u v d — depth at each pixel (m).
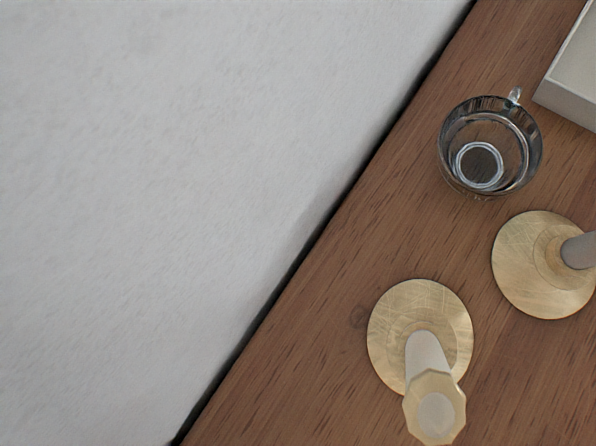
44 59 0.153
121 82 0.182
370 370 0.492
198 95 0.224
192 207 0.274
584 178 0.537
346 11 0.311
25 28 0.143
